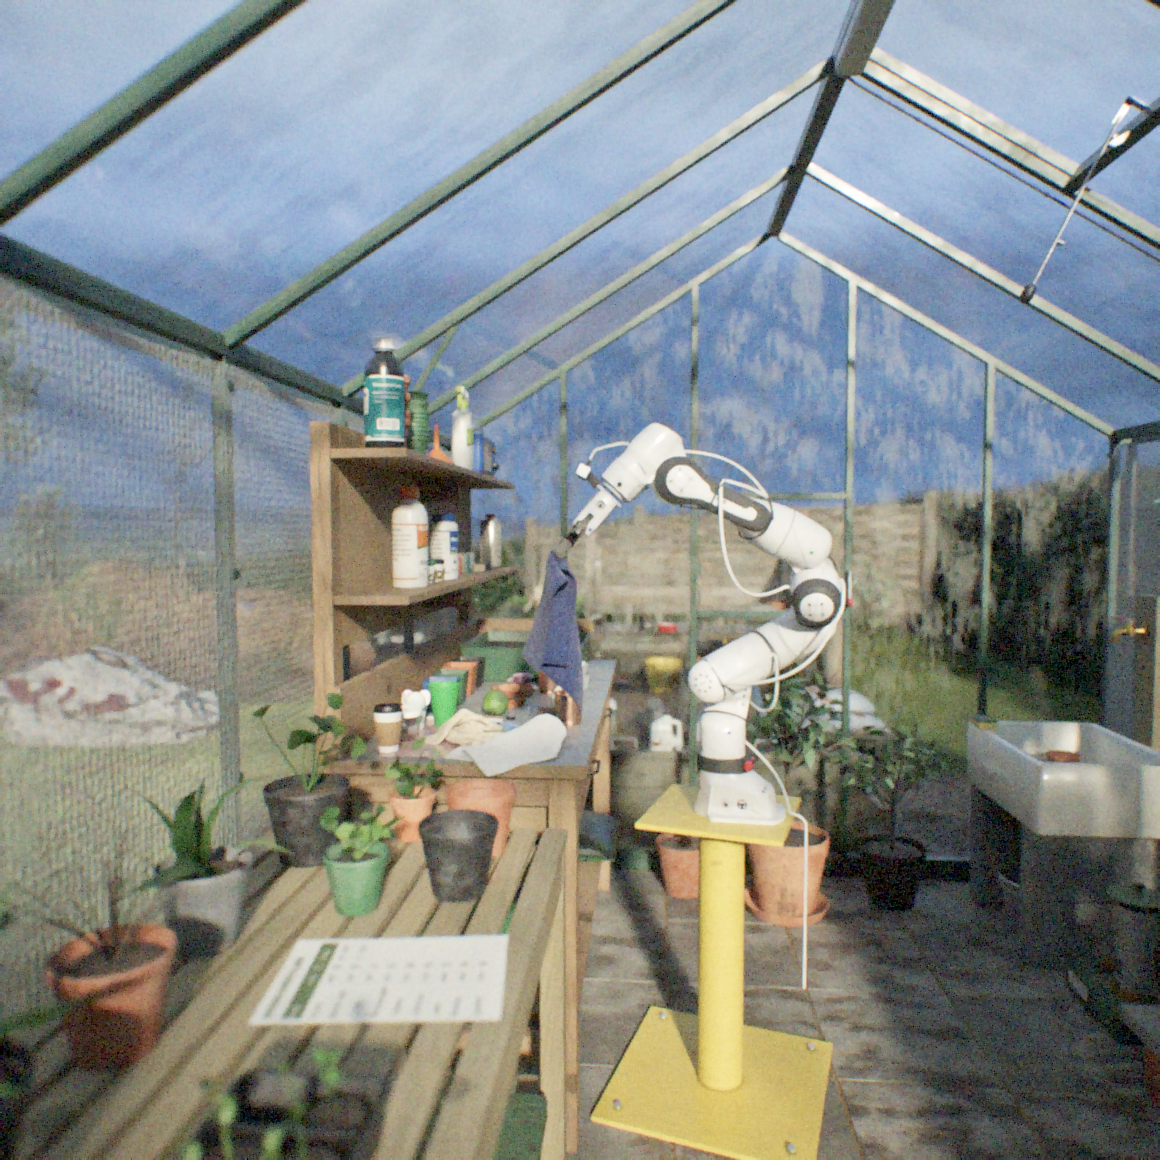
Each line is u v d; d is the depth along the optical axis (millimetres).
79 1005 910
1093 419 3266
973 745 3177
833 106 2321
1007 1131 1978
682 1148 1926
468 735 2012
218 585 1662
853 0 1841
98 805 4333
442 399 2861
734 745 2060
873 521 9804
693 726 3469
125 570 9261
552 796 1871
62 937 2939
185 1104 878
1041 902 2698
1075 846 2679
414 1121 852
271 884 1455
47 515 14892
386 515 2273
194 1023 1022
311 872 1477
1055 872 2688
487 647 2859
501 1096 965
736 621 9482
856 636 8940
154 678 5937
